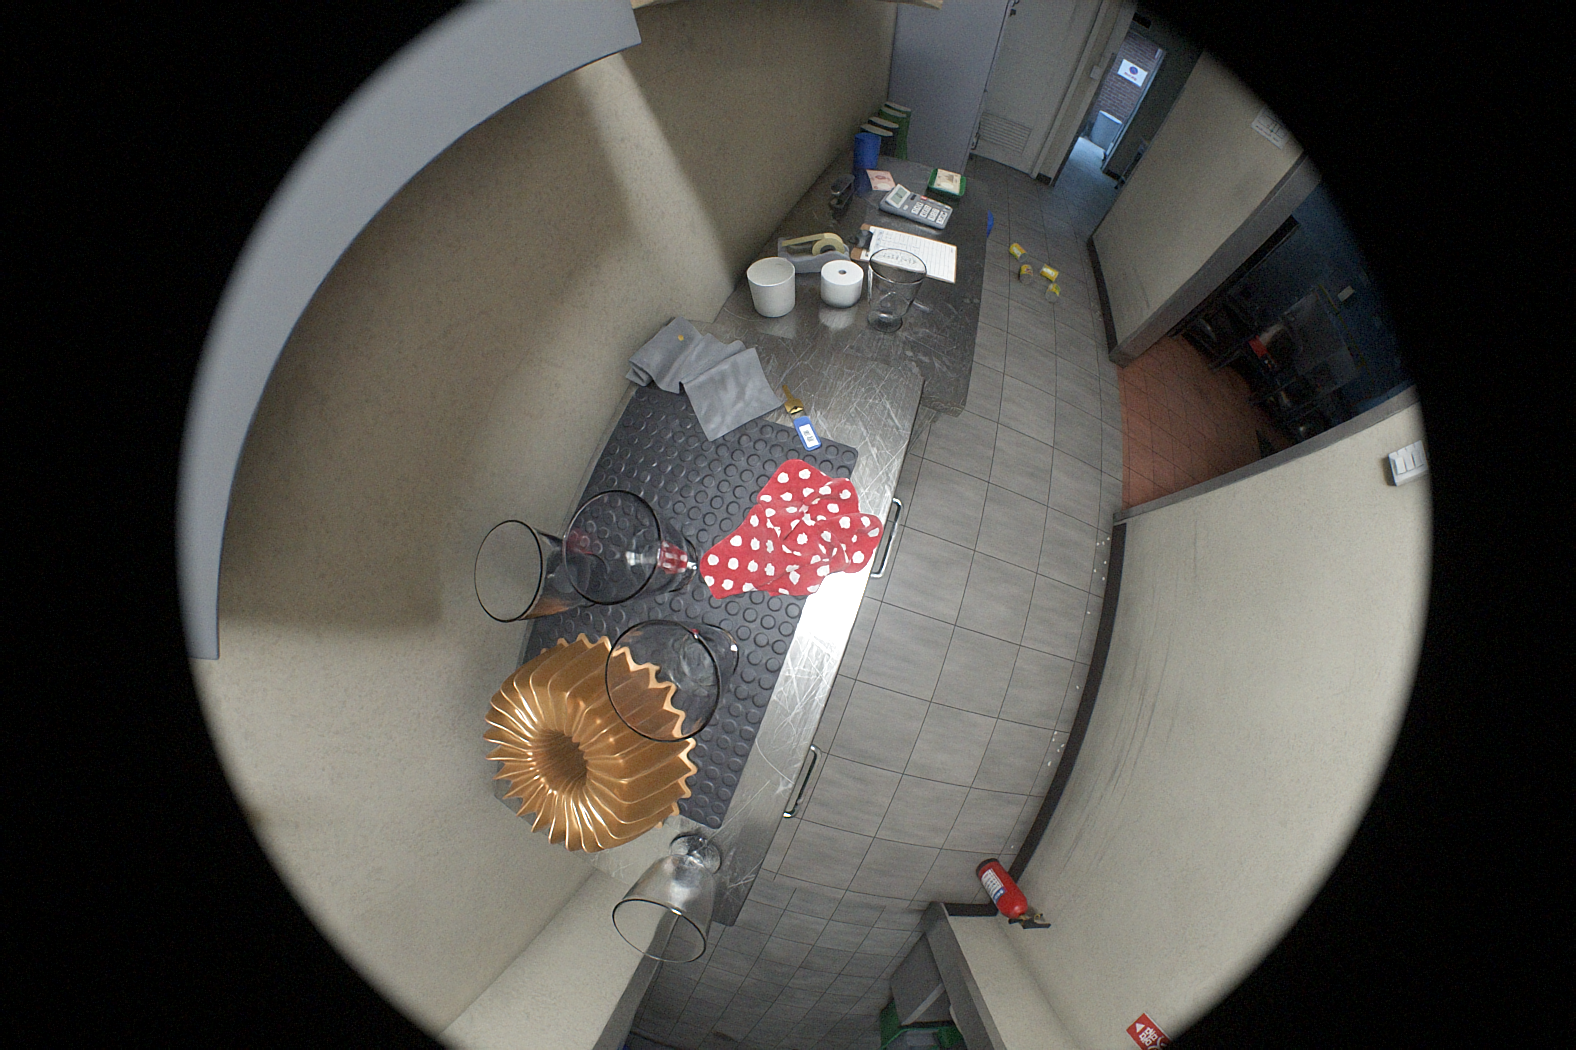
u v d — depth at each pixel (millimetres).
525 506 328
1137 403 1358
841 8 262
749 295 588
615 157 220
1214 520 693
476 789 284
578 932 447
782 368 423
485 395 233
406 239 99
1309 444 327
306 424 81
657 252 365
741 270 592
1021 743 1067
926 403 562
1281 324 754
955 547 1230
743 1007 769
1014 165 1867
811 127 522
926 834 1006
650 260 361
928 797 1041
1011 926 717
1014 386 1371
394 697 179
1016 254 1532
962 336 559
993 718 1095
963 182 679
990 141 1753
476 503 260
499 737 250
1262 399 1245
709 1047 636
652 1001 752
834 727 1112
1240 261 492
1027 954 557
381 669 167
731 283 581
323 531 110
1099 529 1227
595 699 272
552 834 224
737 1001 782
